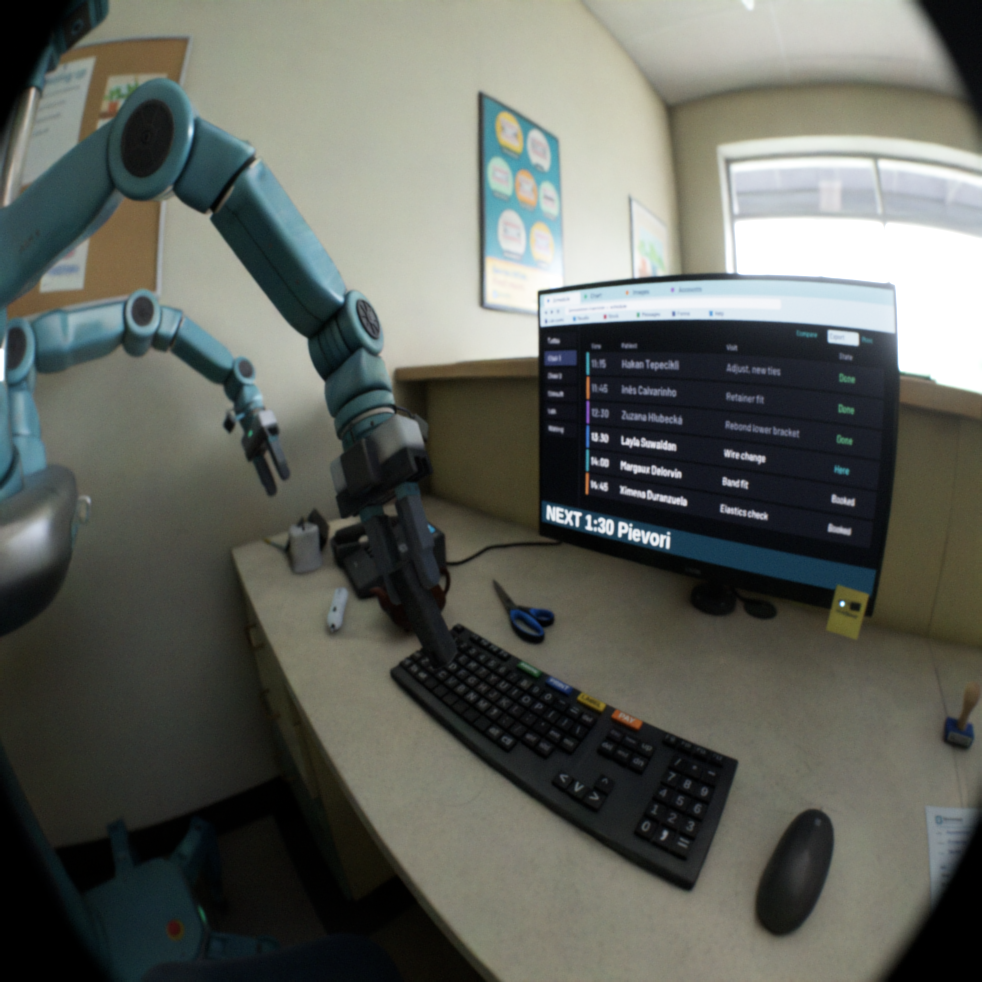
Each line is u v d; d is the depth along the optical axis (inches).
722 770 12.50
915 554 16.03
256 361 37.16
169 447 31.08
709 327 17.83
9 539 7.30
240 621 37.61
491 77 55.14
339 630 24.66
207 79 27.04
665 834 10.74
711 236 109.25
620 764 14.05
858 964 3.85
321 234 40.52
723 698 17.18
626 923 8.68
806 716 14.31
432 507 49.24
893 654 15.29
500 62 56.06
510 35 56.85
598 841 11.67
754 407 16.78
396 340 49.41
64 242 7.39
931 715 10.02
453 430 49.79
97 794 22.49
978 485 11.75
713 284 17.34
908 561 16.47
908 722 10.68
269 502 39.62
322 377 16.36
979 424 11.46
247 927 24.94
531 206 63.89
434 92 48.20
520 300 63.99
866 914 5.07
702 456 18.94
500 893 10.17
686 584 28.65
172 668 31.57
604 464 22.95
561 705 17.29
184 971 8.98
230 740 36.35
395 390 50.07
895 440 11.81
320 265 14.42
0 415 7.58
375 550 15.57
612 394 22.07
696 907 8.50
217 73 27.66
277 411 39.48
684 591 27.72
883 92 53.80
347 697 18.94
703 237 111.31
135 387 27.82
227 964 10.87
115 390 26.21
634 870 10.35
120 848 19.20
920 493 15.66
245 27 28.25
